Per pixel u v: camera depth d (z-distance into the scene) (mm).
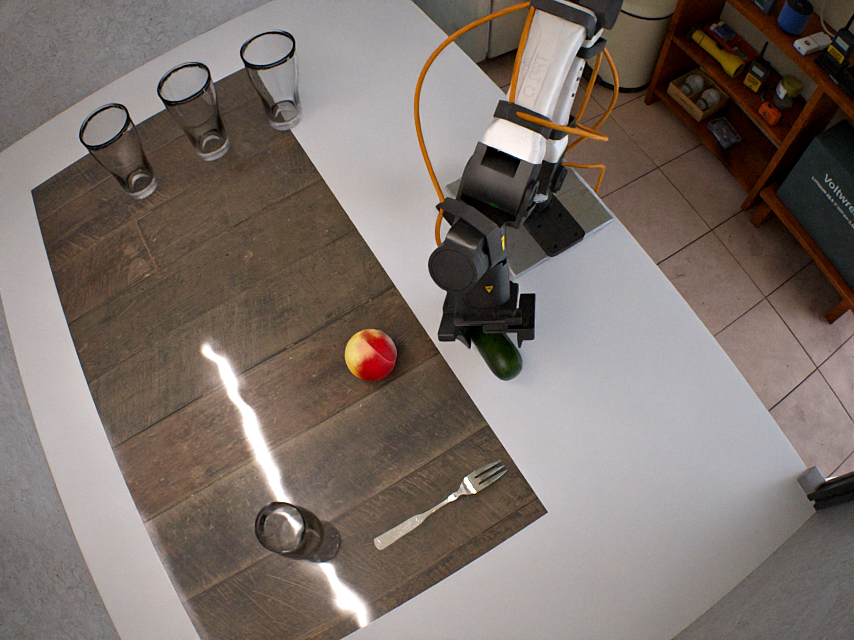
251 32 1185
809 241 1602
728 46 1644
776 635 506
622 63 1892
